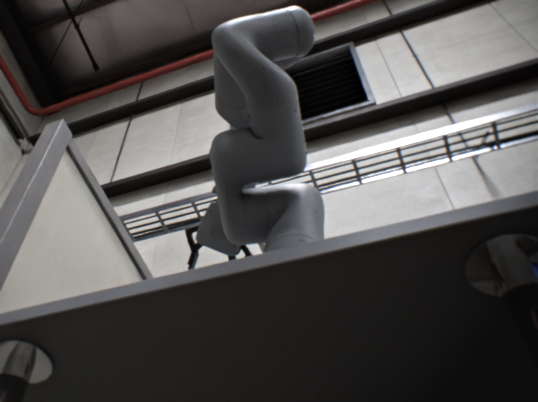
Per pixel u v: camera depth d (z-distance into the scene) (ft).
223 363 2.552
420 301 2.231
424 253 2.115
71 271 4.274
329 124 16.193
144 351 2.579
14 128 23.876
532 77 14.798
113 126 22.759
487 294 2.173
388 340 2.356
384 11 21.310
